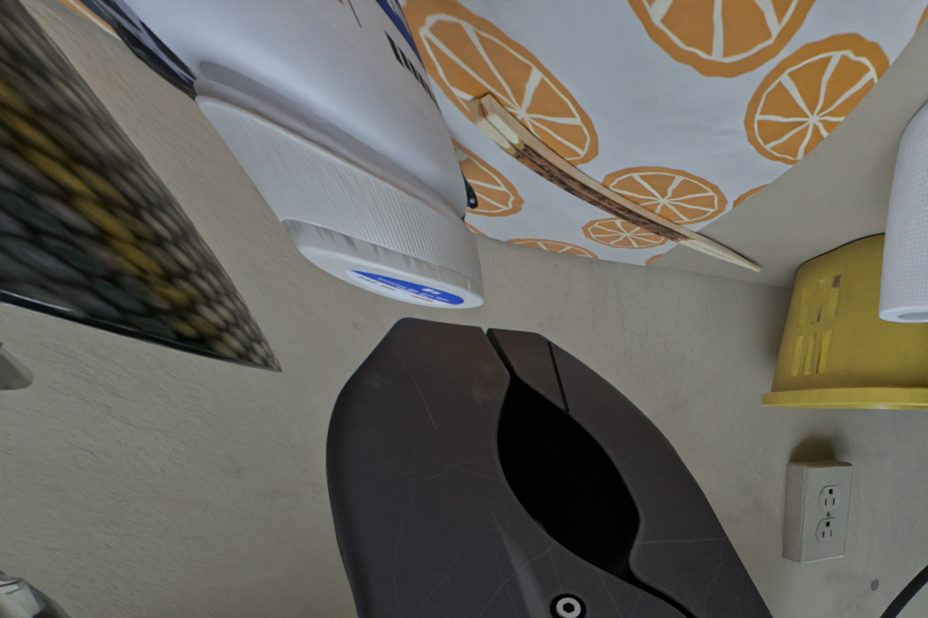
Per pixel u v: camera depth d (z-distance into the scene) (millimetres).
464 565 72
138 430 338
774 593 637
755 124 234
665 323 469
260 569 368
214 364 339
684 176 275
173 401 338
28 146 185
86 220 187
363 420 79
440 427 84
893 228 249
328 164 158
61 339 327
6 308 324
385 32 164
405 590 66
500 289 392
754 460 564
